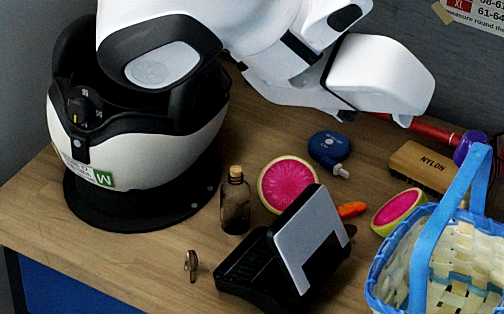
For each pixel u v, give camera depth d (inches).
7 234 58.76
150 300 55.35
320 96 43.34
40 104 66.39
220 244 58.22
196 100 55.39
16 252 61.61
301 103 44.87
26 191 61.09
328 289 55.92
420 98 40.52
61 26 65.51
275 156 63.61
